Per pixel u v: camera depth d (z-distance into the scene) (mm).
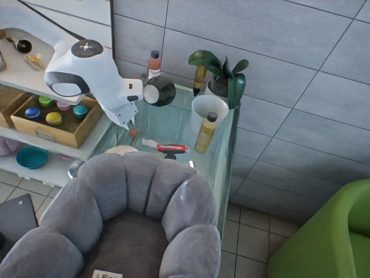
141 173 565
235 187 1628
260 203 1695
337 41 858
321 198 1502
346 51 875
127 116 762
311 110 1079
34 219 1471
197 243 488
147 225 621
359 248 1225
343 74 935
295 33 871
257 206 1731
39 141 1170
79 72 595
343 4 778
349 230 1343
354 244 1234
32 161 1440
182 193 541
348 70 920
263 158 1367
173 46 1013
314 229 1105
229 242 1589
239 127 1245
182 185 545
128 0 922
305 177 1400
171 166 581
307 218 1694
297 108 1088
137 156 590
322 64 927
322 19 821
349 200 1041
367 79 928
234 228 1656
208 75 1072
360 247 1229
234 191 1664
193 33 955
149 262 565
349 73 927
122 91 679
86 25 1011
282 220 1754
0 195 1540
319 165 1307
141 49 1057
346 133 1123
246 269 1500
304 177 1402
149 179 566
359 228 1313
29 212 1492
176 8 903
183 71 1087
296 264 1180
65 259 461
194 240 493
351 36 837
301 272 1125
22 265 413
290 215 1716
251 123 1209
